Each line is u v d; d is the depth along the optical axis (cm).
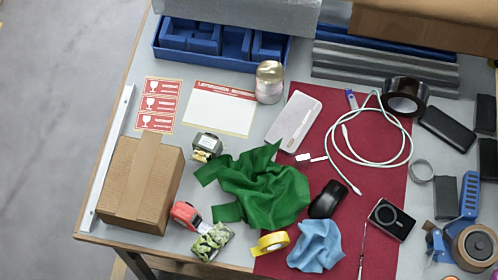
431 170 157.2
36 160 252.0
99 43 275.3
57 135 256.6
